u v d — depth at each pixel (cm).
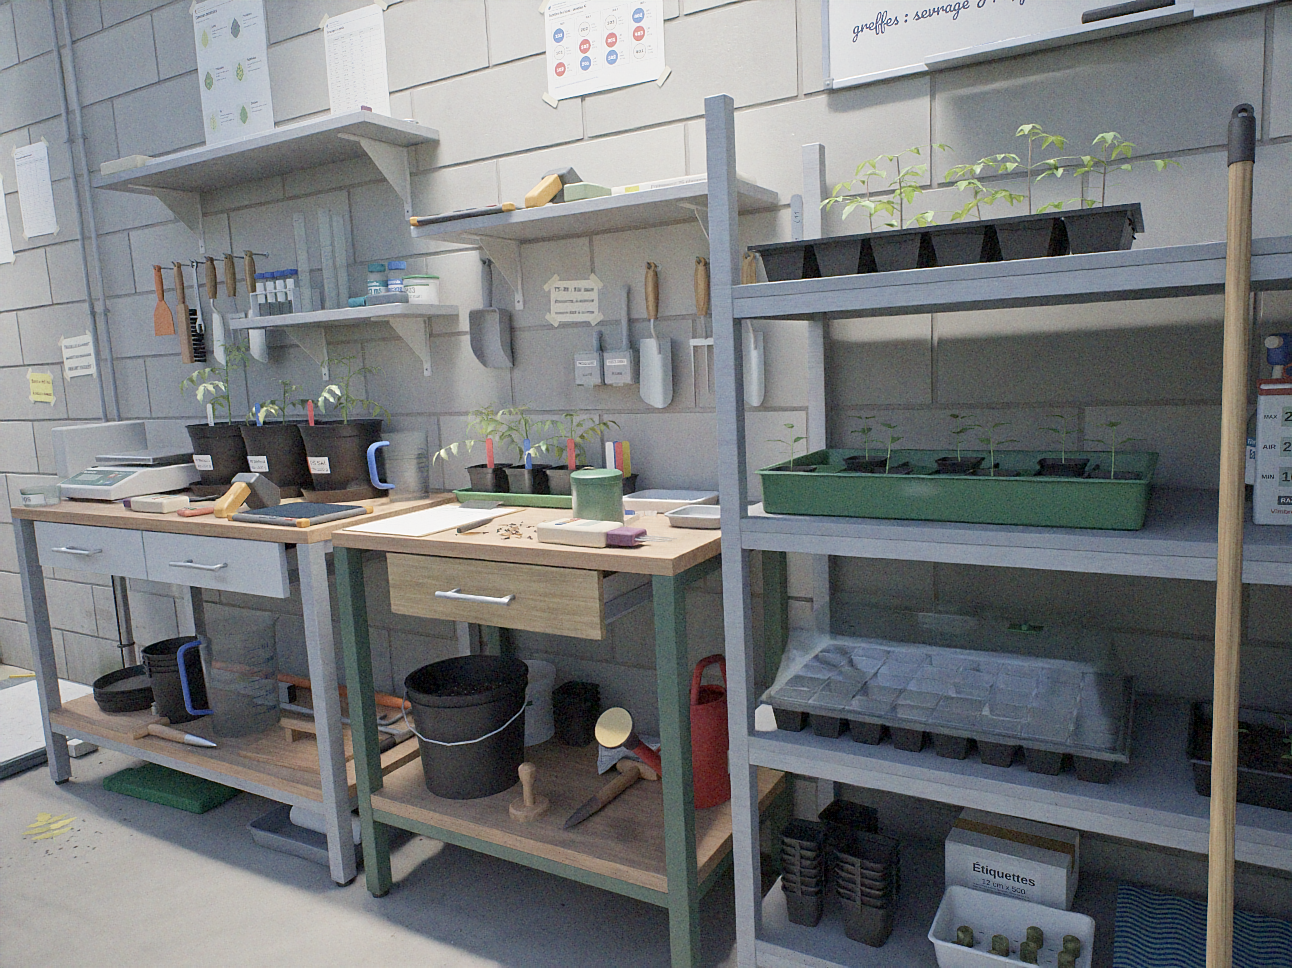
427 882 199.9
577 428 213.0
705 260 187.6
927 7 160.7
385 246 235.0
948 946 140.9
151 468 252.2
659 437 202.2
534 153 207.9
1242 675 152.3
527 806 178.4
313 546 189.2
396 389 240.4
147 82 273.7
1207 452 150.2
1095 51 149.9
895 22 163.7
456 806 183.6
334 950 178.0
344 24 230.8
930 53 161.5
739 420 141.8
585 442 212.4
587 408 210.7
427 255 228.7
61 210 306.1
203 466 249.3
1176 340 150.1
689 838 153.0
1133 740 139.4
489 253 205.7
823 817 168.4
